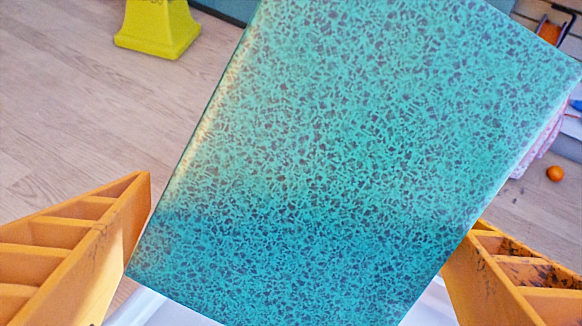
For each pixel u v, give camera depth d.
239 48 0.098
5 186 1.382
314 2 0.094
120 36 1.998
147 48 1.985
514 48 0.095
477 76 0.097
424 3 0.093
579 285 0.098
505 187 1.716
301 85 0.099
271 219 0.108
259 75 0.099
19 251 0.086
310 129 0.102
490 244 0.116
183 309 0.305
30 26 2.035
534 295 0.091
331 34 0.096
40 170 1.448
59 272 0.081
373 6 0.094
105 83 1.816
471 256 0.109
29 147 1.512
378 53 0.096
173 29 1.980
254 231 0.109
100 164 1.504
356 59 0.097
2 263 0.087
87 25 2.107
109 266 0.104
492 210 1.617
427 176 0.104
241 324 0.118
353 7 0.094
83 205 0.111
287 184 0.106
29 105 1.659
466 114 0.099
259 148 0.103
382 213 0.107
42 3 2.195
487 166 0.103
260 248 0.111
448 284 0.121
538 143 1.594
